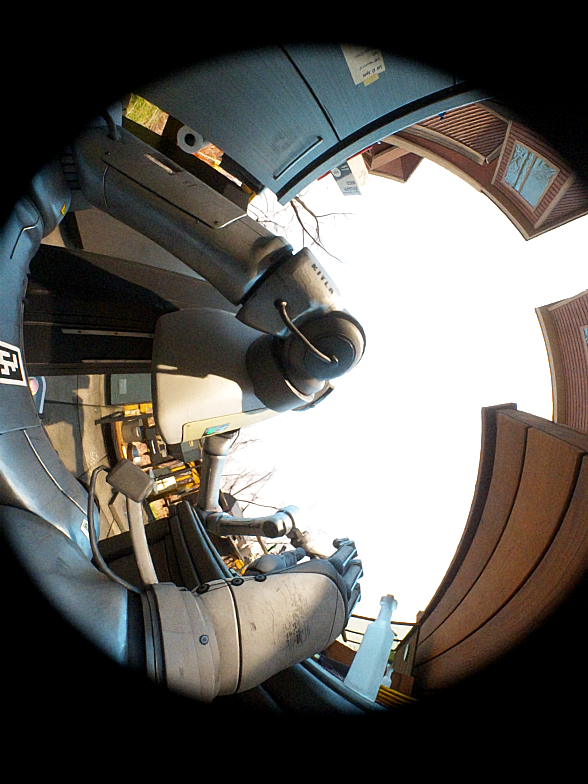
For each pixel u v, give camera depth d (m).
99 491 0.290
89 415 0.396
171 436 0.135
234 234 0.075
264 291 0.108
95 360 0.118
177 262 0.487
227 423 0.197
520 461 0.120
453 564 0.214
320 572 0.053
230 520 0.292
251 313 0.122
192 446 1.057
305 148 0.151
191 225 0.057
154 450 0.803
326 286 0.118
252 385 0.178
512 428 0.163
